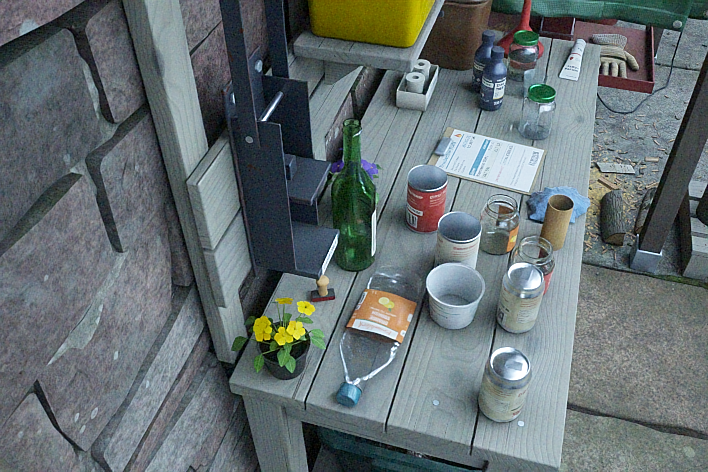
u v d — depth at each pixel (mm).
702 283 2320
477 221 1166
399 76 1693
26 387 651
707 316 2223
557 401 1036
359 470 1541
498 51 1488
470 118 1562
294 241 1051
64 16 648
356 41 1002
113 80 699
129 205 767
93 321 764
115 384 821
